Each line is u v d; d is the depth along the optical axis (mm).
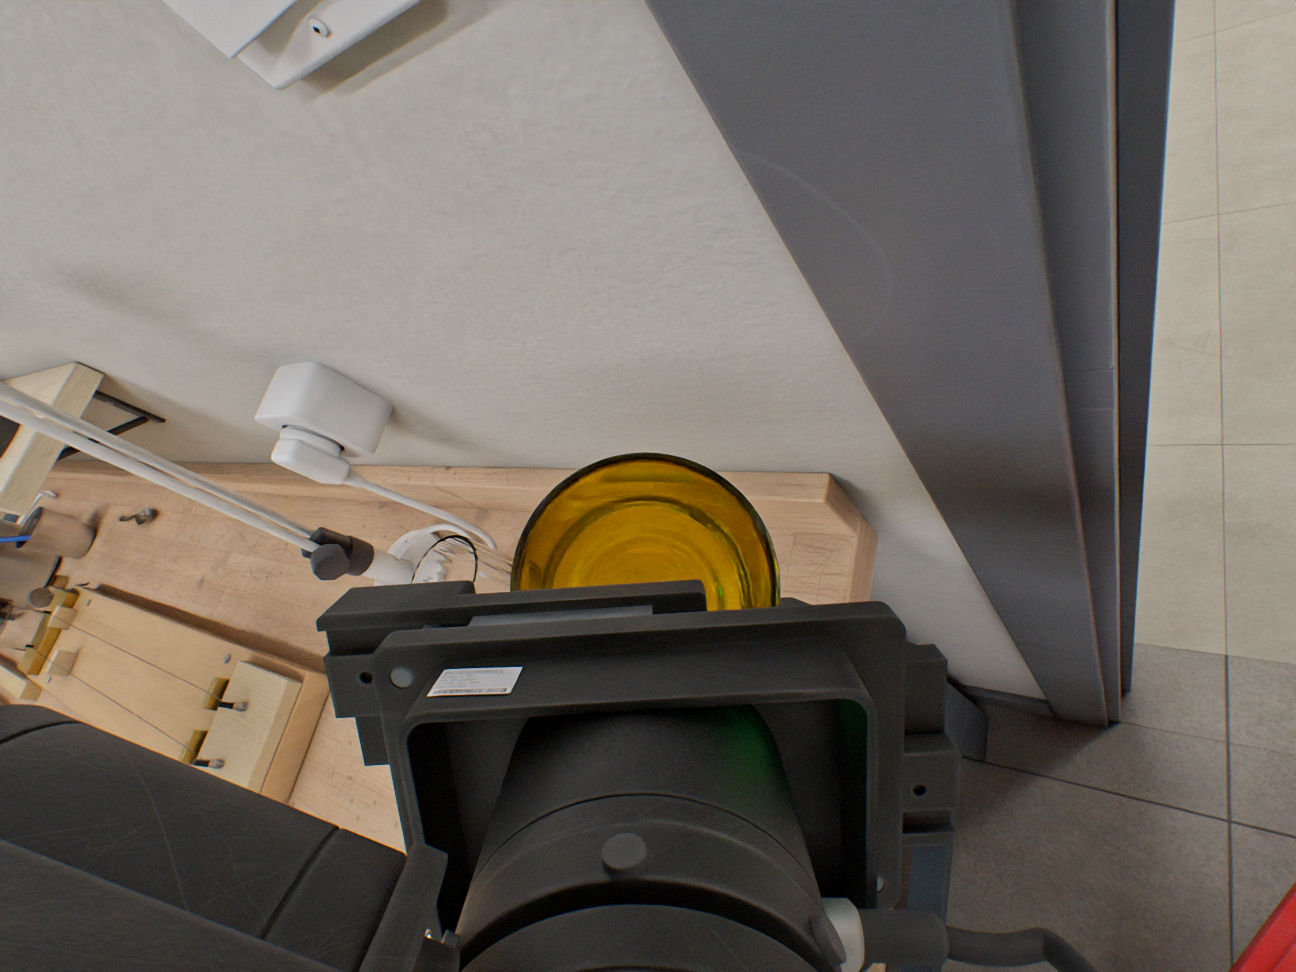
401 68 184
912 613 657
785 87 147
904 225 176
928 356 228
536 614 148
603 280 256
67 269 378
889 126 150
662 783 99
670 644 132
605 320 283
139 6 187
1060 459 272
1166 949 870
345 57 186
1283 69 1226
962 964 975
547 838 93
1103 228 175
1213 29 1329
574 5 155
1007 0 122
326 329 366
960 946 115
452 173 220
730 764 108
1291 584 944
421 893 64
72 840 55
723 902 83
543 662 130
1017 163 151
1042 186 167
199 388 542
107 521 1142
